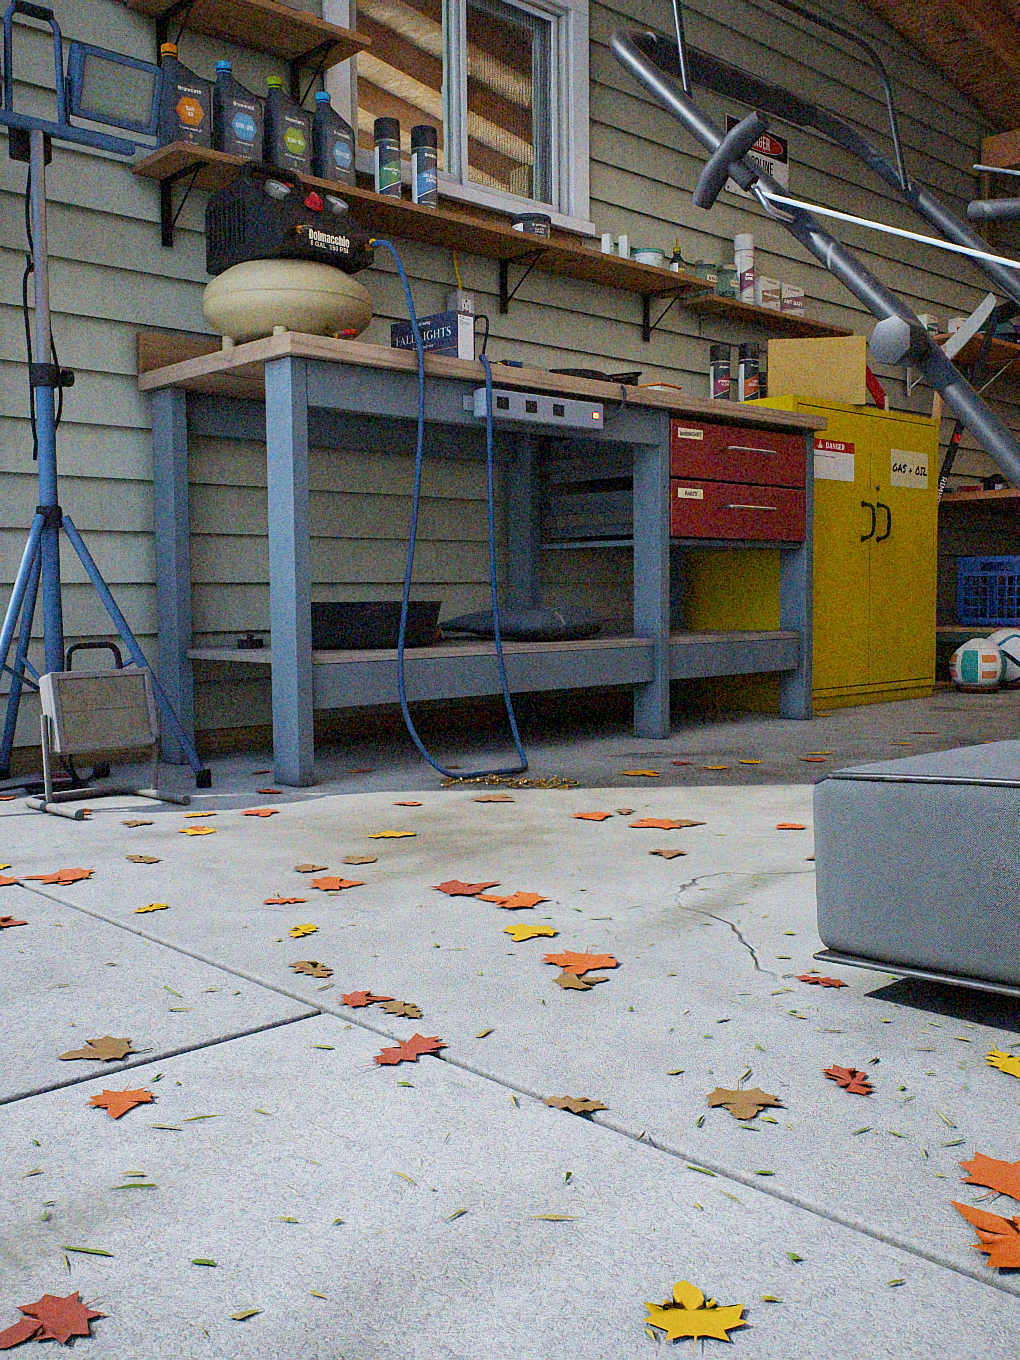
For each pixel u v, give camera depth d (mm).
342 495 3168
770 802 2200
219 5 2702
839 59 4586
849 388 3921
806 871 1657
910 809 1058
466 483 3439
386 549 3268
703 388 4128
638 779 2477
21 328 2595
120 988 1189
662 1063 987
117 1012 1120
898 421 4112
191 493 2879
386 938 1353
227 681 2967
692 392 4087
